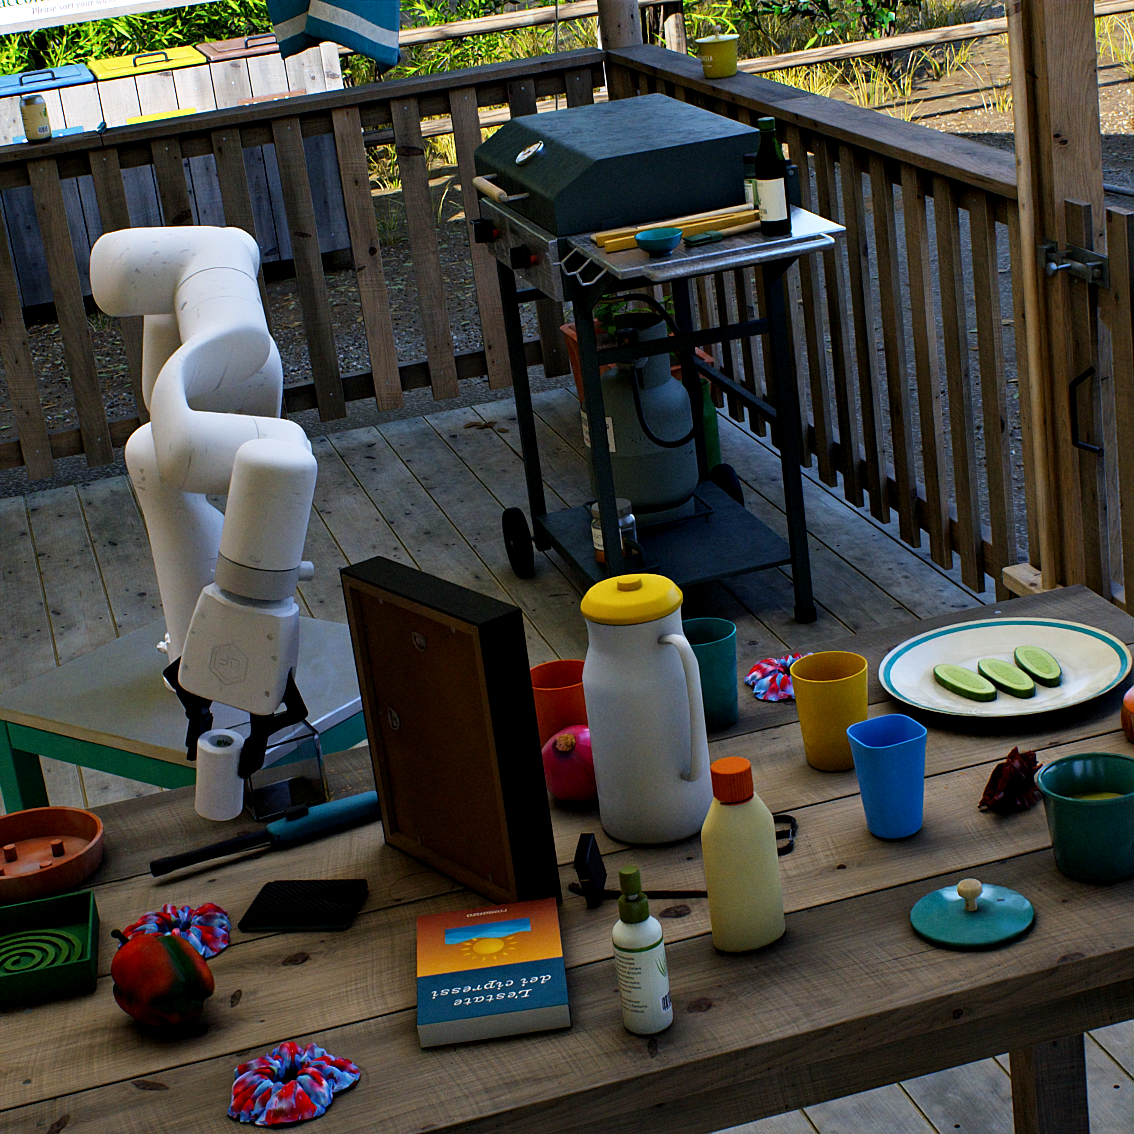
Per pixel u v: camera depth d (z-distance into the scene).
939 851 2.139
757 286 5.490
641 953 1.880
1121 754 2.278
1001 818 2.184
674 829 2.216
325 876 2.252
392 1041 1.950
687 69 5.723
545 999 1.938
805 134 5.024
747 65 9.191
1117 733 2.323
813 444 5.391
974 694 2.425
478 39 10.508
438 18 10.115
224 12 10.058
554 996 1.941
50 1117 1.907
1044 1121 2.772
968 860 2.116
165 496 2.659
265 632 2.144
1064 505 4.088
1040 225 3.954
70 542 5.879
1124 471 3.859
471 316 7.596
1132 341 3.744
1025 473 4.236
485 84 6.217
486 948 2.032
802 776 2.323
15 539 5.961
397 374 6.364
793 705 2.488
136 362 6.170
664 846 2.219
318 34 5.971
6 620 5.384
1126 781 2.082
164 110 8.171
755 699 2.516
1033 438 4.053
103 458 6.221
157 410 2.185
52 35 9.756
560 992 1.946
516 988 1.961
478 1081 1.875
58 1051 2.005
